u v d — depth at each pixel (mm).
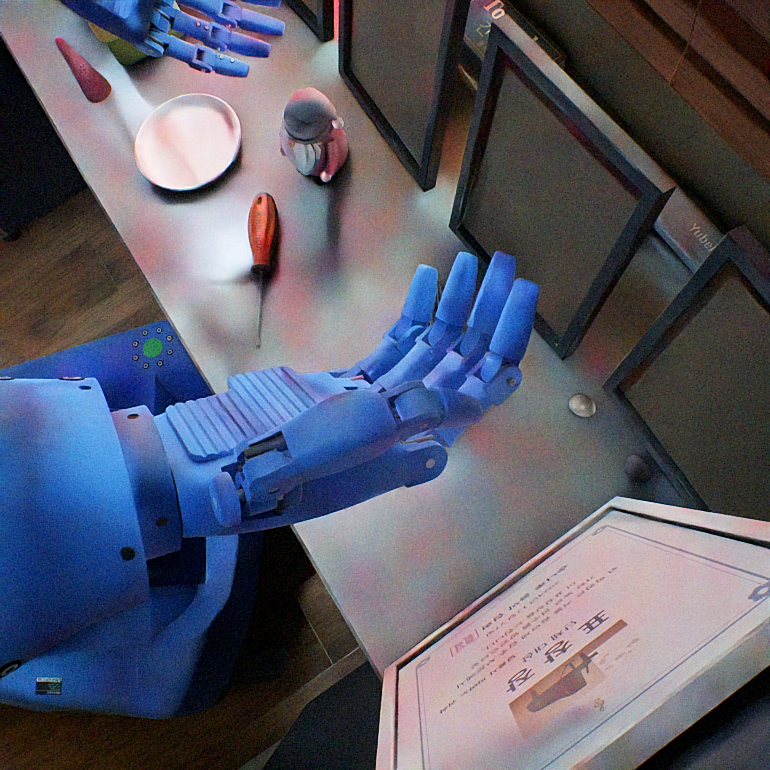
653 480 570
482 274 638
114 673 956
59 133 749
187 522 252
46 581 229
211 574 1031
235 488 239
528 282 278
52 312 1565
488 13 687
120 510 229
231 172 705
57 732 1319
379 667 560
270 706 1280
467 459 595
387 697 483
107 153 732
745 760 225
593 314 543
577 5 615
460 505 585
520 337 282
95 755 1299
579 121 445
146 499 243
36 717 1332
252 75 733
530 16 695
